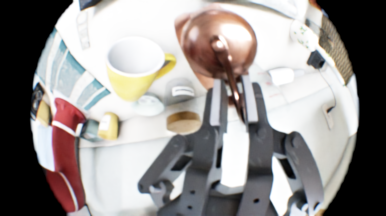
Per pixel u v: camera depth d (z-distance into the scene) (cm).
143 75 10.2
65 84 9.8
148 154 27.6
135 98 15.2
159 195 5.1
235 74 5.5
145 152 28.1
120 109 28.2
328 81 16.1
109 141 31.6
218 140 5.4
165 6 8.5
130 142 29.2
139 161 27.1
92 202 17.6
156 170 5.4
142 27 10.7
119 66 13.7
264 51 17.4
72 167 10.3
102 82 17.1
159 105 28.0
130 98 14.3
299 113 20.9
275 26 10.8
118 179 24.9
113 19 7.1
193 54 5.2
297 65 20.2
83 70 11.1
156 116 30.9
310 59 14.7
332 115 12.2
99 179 25.7
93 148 35.5
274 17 8.9
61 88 9.3
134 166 26.5
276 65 21.2
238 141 23.7
